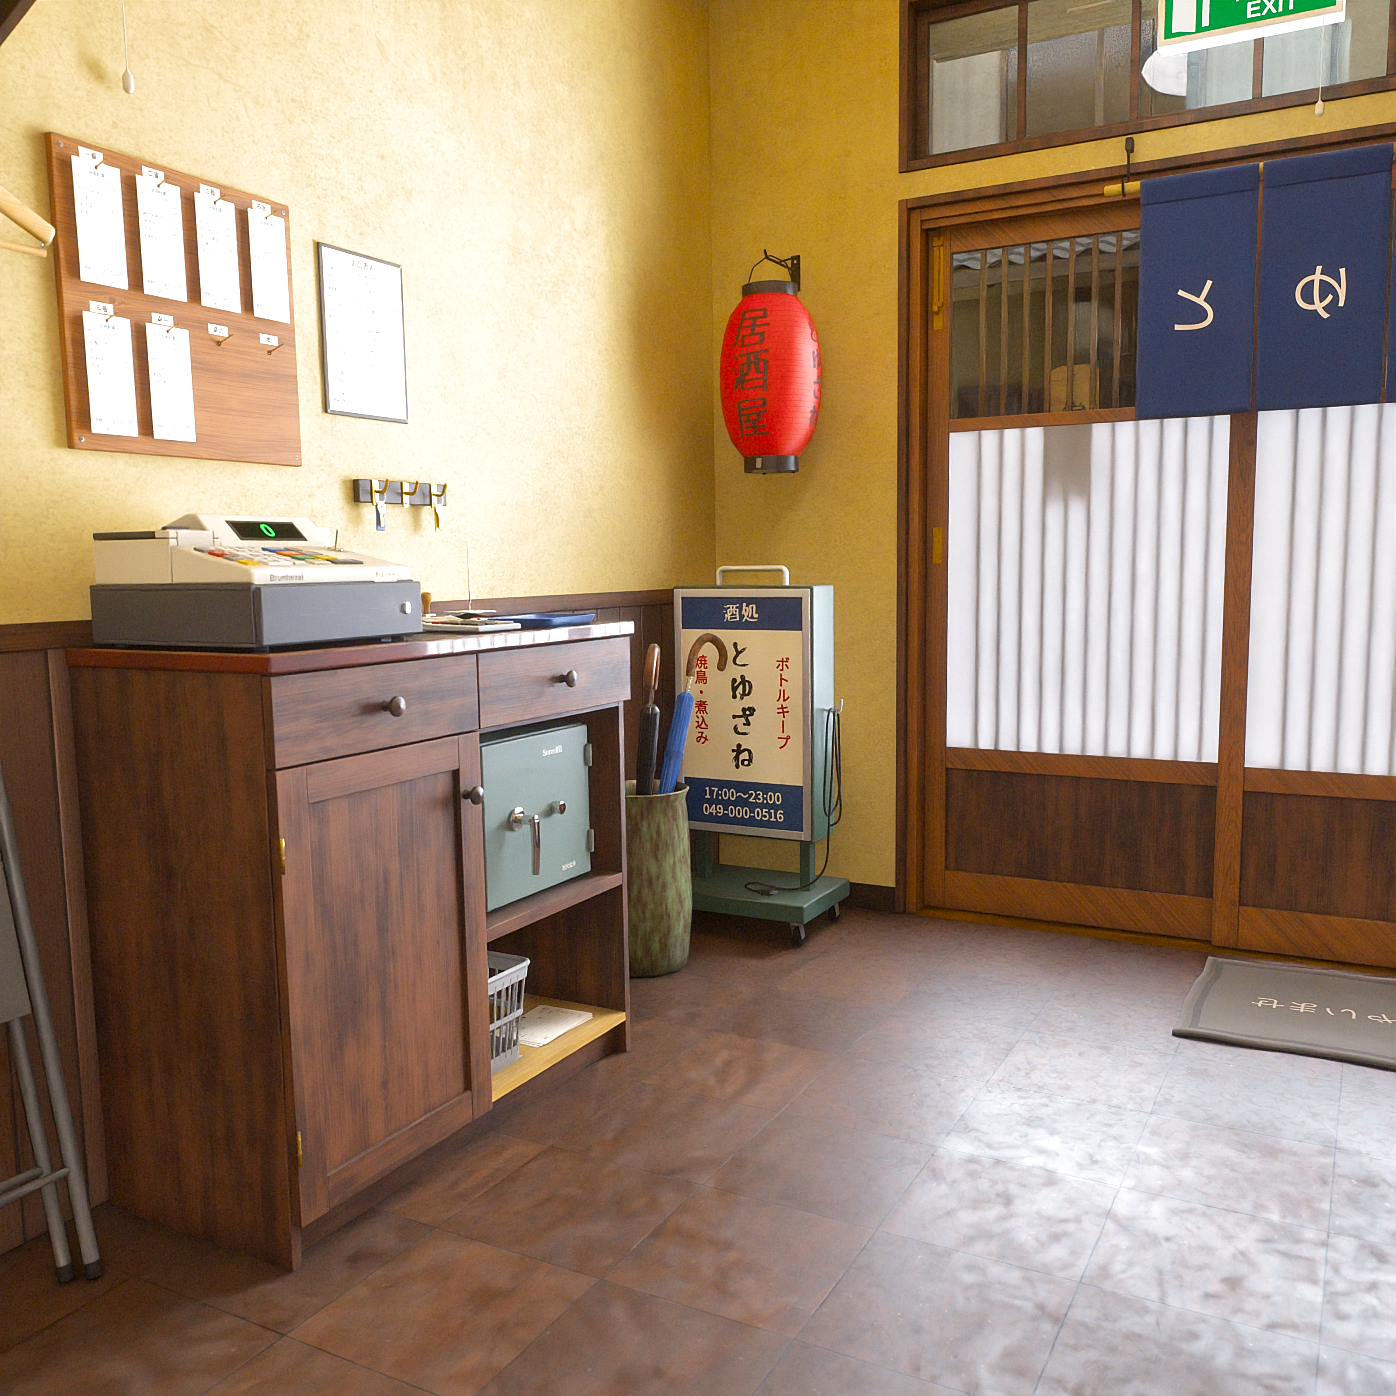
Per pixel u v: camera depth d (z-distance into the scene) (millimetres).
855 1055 2568
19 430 1830
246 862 1757
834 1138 2202
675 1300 1726
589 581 3161
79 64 1886
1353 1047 2545
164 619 1804
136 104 1974
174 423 2029
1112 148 3092
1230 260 2930
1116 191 3019
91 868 1927
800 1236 1885
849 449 3509
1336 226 2818
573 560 3095
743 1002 2886
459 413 2691
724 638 3348
